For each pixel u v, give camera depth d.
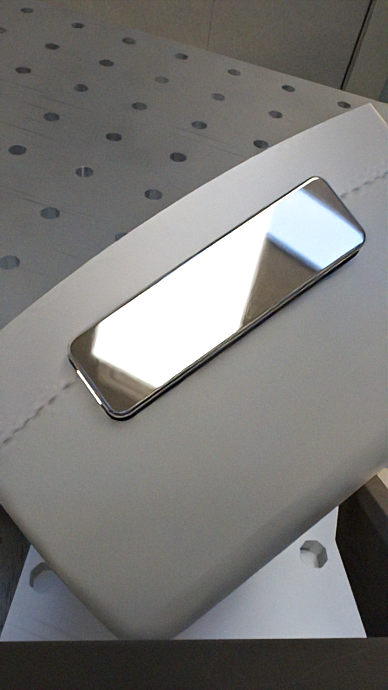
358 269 0.102
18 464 0.091
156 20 1.058
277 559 0.243
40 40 0.497
